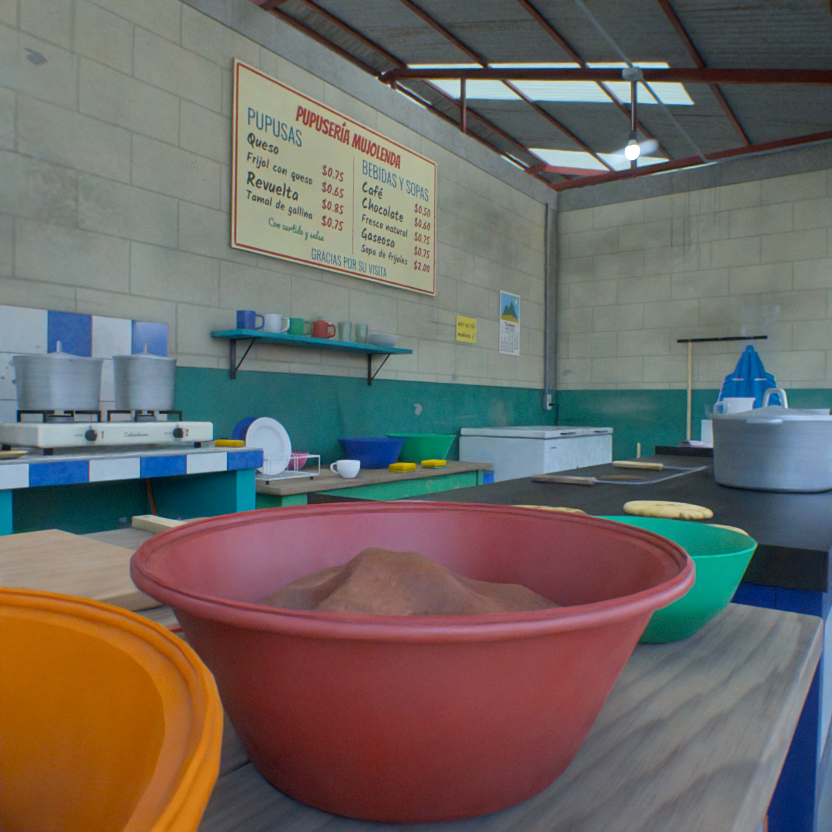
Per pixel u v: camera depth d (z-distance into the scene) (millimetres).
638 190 5054
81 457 1762
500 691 198
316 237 3210
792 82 4461
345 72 3373
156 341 2541
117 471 1840
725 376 4646
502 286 4715
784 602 559
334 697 198
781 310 4496
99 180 2354
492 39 5299
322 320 3173
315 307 3235
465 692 195
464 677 192
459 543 378
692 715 308
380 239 3598
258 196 2919
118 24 2394
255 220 2908
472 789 216
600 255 5233
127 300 2451
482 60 5759
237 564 326
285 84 3030
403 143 3770
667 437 4944
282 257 3038
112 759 147
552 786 249
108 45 2366
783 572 556
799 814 551
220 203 2776
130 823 96
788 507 975
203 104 2697
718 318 4731
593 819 228
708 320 4771
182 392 2647
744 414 1190
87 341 2324
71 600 190
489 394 4593
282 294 3063
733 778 254
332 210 3295
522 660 195
